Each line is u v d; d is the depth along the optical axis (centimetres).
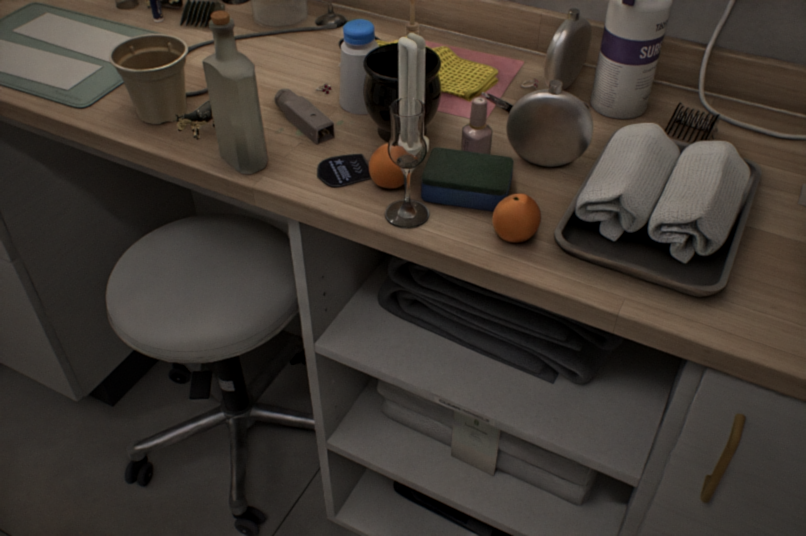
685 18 101.2
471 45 114.0
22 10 122.1
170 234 140.0
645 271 75.9
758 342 71.9
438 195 85.9
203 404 175.1
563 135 87.7
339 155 93.8
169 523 154.0
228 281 130.9
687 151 84.9
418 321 110.5
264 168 91.9
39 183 135.0
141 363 178.5
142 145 95.4
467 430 116.5
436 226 84.1
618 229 81.7
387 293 110.7
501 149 94.6
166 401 175.7
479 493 118.5
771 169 91.5
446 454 123.6
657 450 88.4
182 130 97.8
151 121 98.4
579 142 88.0
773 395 72.8
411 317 111.0
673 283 75.1
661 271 78.3
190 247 137.1
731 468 81.5
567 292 76.7
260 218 167.7
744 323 73.6
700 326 73.3
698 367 77.7
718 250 80.5
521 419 99.5
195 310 126.3
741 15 97.7
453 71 106.8
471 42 114.7
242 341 126.0
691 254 79.0
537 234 83.1
